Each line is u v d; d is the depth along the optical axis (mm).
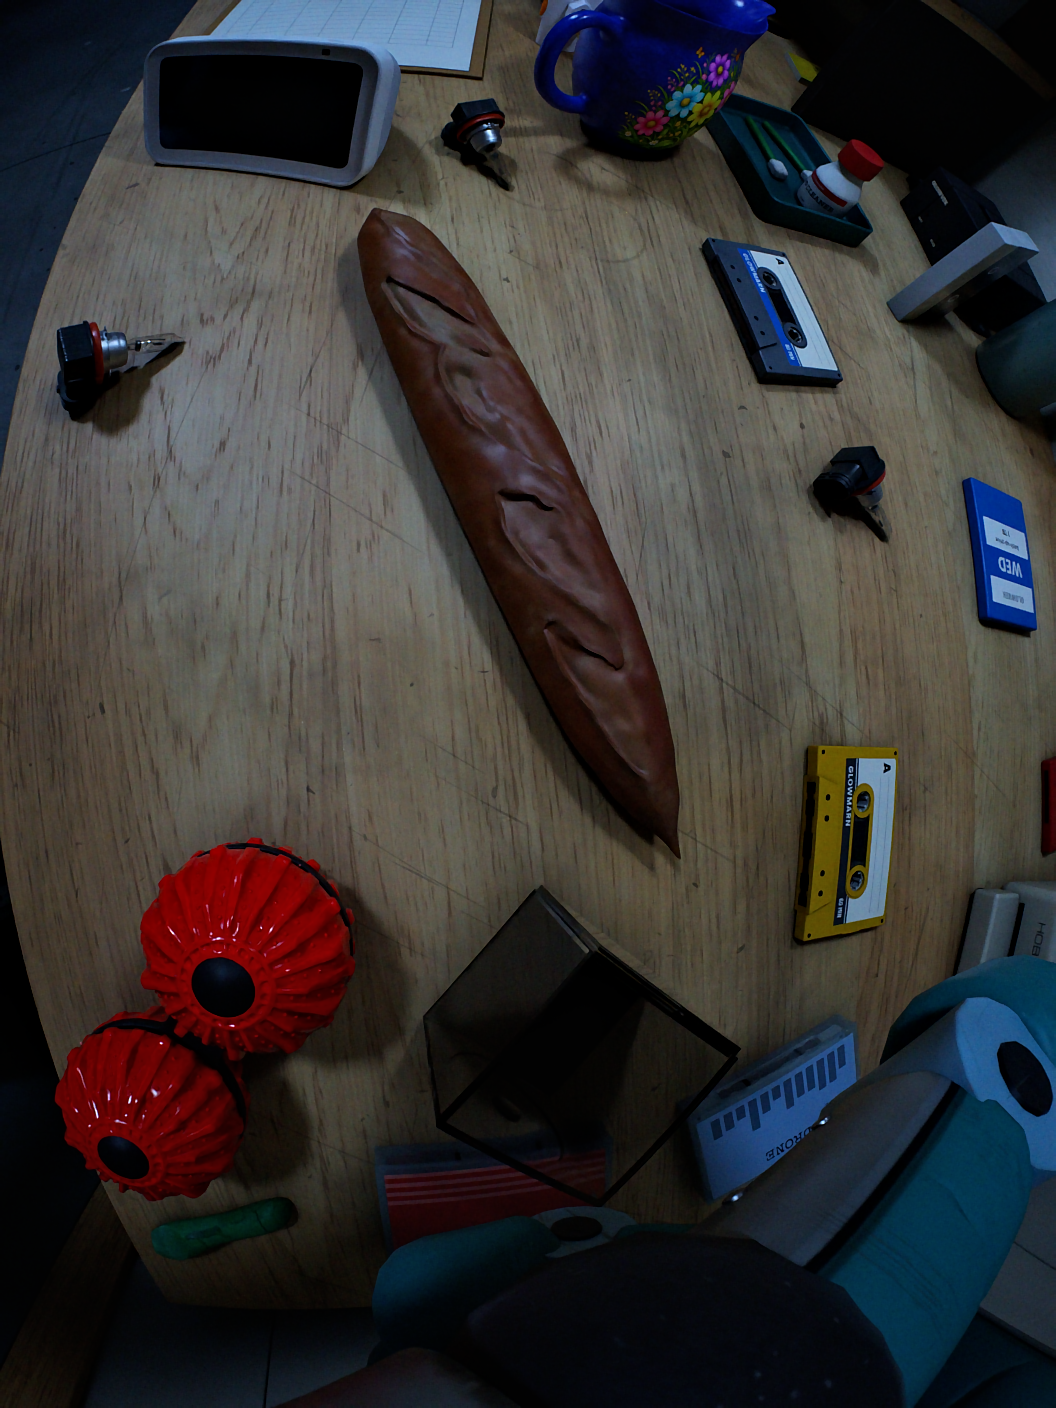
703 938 256
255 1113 210
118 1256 235
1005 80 161
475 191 239
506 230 242
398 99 229
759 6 152
